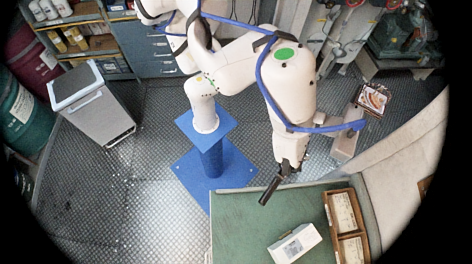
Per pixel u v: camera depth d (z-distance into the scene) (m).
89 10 1.499
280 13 1.438
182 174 1.590
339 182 0.695
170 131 1.829
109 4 1.451
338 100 2.014
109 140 1.662
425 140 0.404
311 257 0.562
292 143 0.319
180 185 1.551
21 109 1.421
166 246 1.296
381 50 1.914
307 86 0.241
